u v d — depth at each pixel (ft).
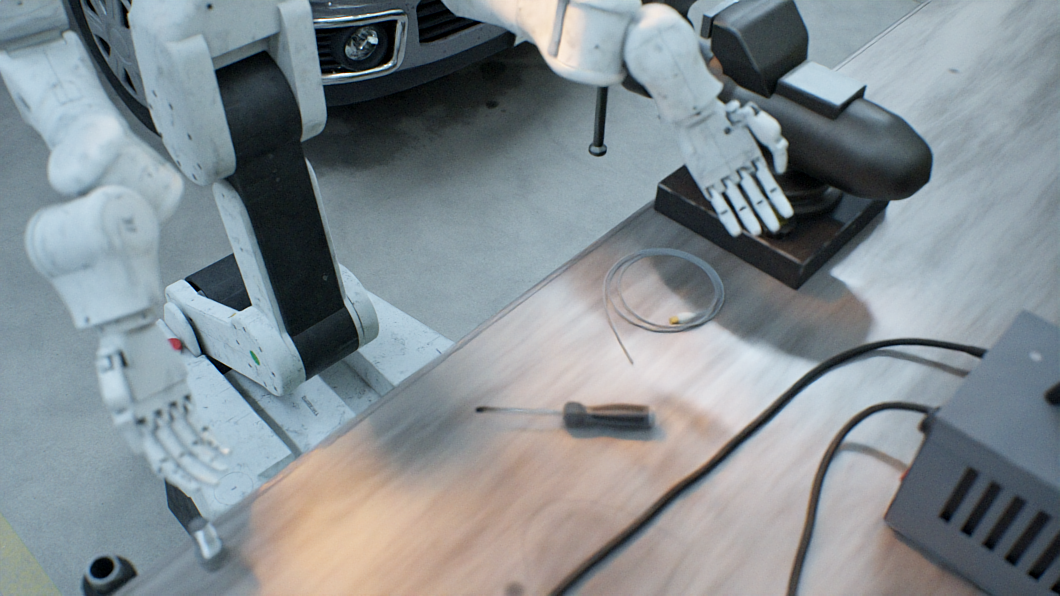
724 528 3.210
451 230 8.598
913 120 4.950
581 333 3.842
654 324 3.869
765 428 3.513
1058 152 4.766
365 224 8.642
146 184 2.923
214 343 5.656
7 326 7.687
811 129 3.834
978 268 4.148
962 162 4.696
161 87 3.998
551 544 3.159
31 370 7.360
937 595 3.046
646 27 3.206
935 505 2.979
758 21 3.859
